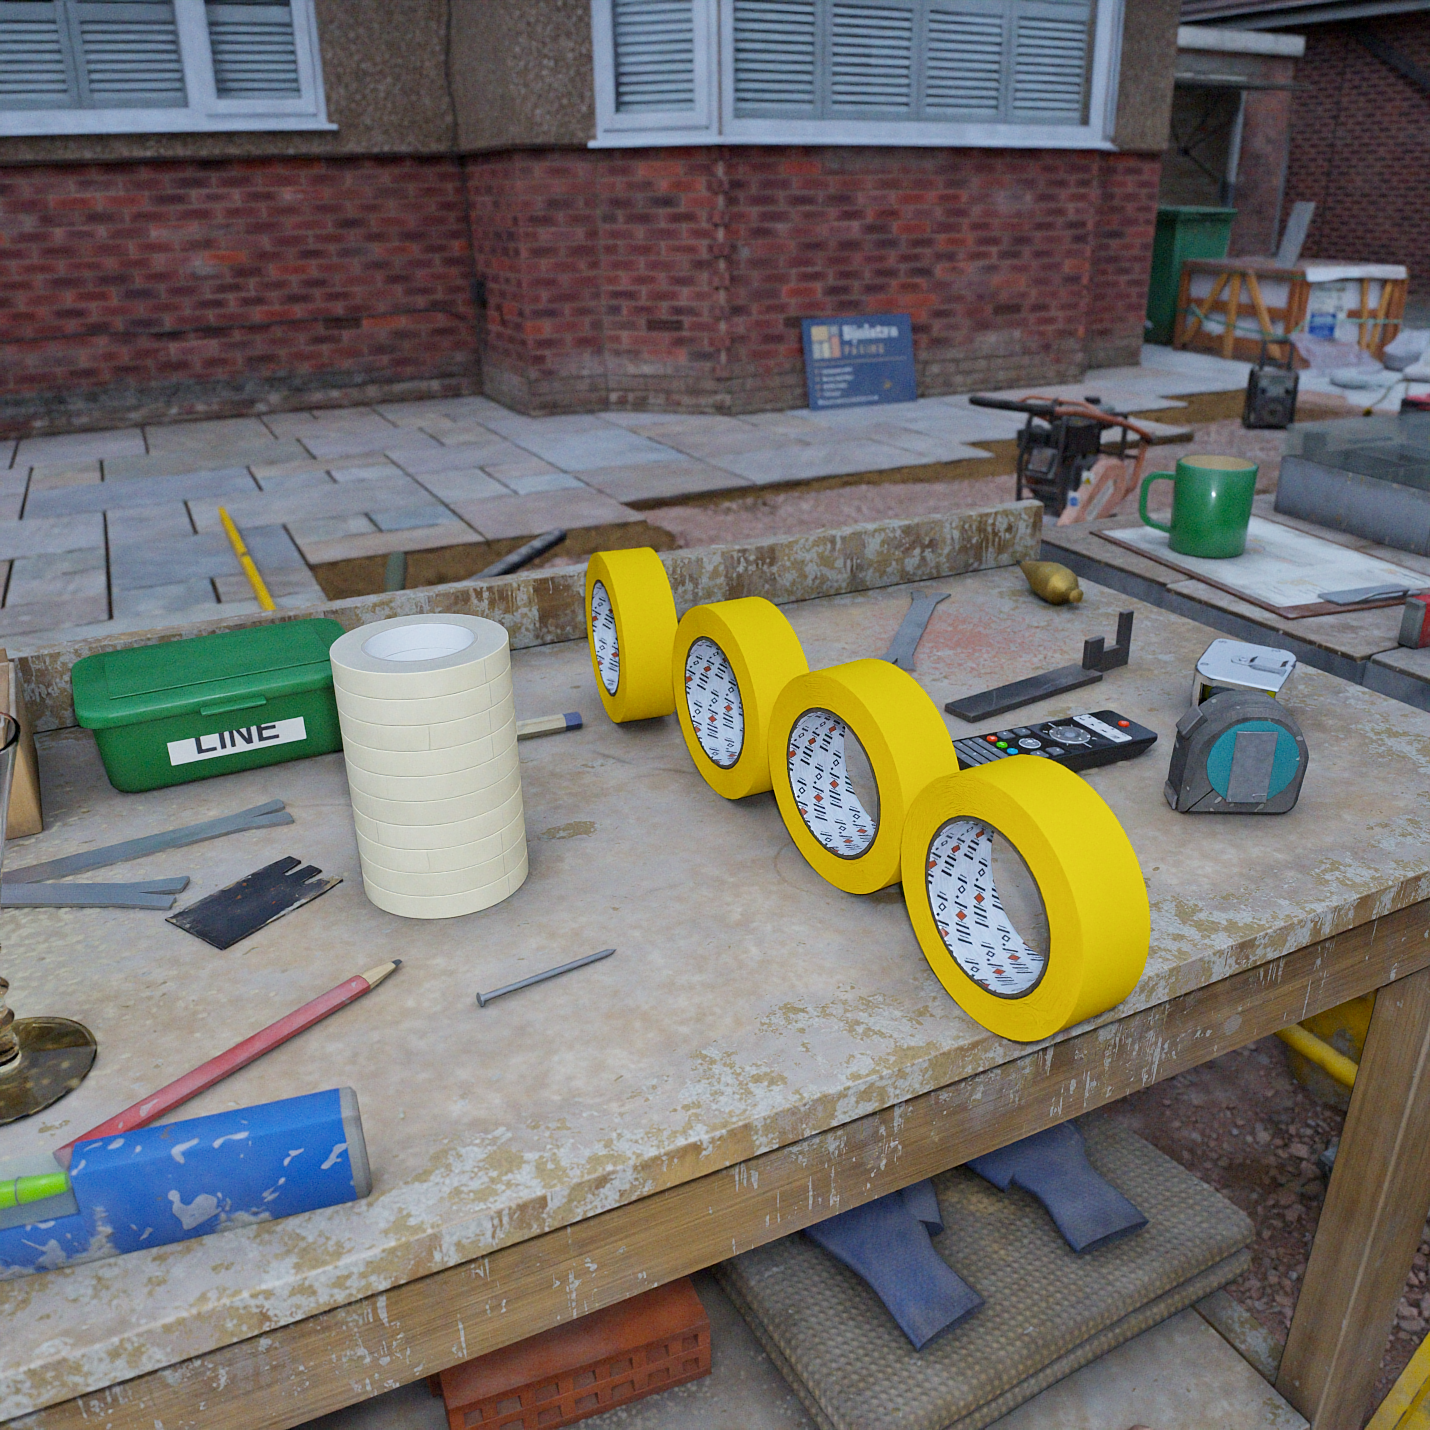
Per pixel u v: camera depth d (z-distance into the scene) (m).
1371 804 0.741
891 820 0.606
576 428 6.094
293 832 0.728
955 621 1.061
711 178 5.915
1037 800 0.501
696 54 5.691
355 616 0.941
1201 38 11.206
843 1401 0.915
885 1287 0.978
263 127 6.123
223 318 6.402
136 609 3.529
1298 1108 1.636
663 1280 0.554
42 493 4.981
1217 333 8.810
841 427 6.043
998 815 0.511
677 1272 0.557
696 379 6.327
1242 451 5.703
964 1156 0.621
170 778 0.780
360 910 0.648
